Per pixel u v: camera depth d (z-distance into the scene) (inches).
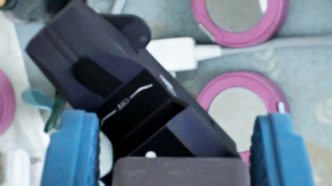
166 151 9.88
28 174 25.67
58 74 10.43
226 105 22.82
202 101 23.10
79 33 10.26
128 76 10.71
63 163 9.43
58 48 10.37
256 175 10.26
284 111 22.28
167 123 9.80
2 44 26.50
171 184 7.44
